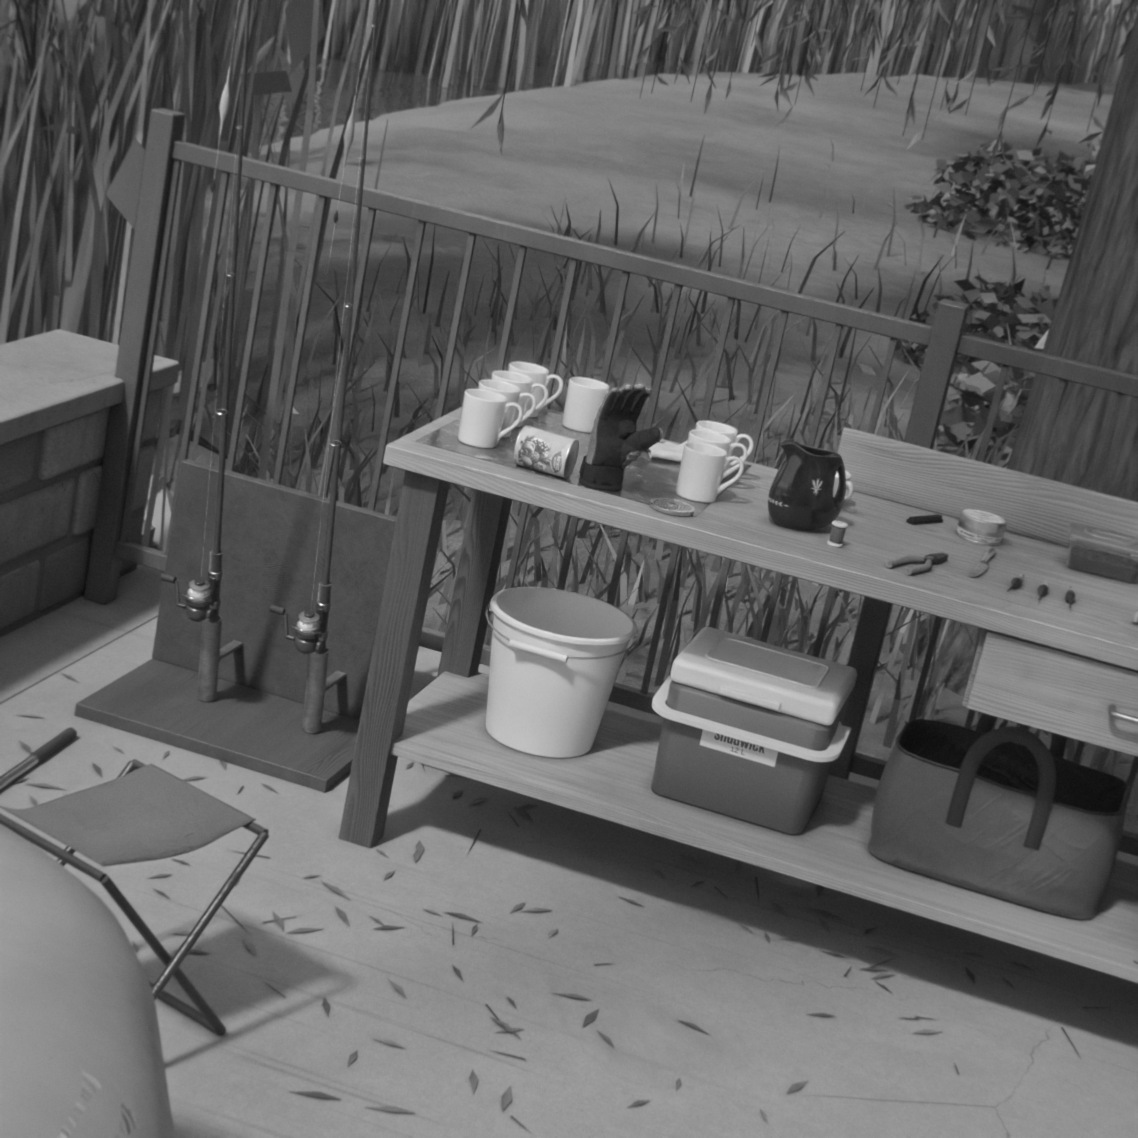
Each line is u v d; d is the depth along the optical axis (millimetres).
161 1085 2376
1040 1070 4115
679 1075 3835
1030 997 4393
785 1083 3881
